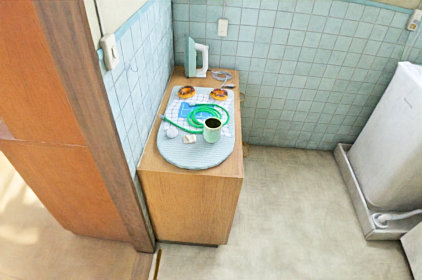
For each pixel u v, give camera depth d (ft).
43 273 4.250
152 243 4.512
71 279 4.238
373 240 5.056
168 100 4.397
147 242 4.339
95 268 4.437
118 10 2.234
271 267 4.633
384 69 5.175
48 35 1.713
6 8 1.717
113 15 2.141
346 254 4.831
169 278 4.408
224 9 4.584
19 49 1.981
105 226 4.405
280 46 5.043
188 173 3.194
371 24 4.526
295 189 6.043
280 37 4.909
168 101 4.374
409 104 4.249
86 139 2.498
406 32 4.532
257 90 5.841
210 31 4.926
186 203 3.725
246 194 5.876
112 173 2.891
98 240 4.856
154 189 3.509
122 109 2.605
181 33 4.992
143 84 3.275
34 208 5.262
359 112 6.070
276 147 7.118
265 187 6.052
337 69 5.297
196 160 3.253
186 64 4.808
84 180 3.359
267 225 5.302
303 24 4.682
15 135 2.797
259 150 6.996
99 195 3.616
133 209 3.486
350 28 4.636
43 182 3.504
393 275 4.457
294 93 5.828
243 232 5.162
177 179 3.297
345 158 6.345
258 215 5.475
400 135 4.457
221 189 3.396
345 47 4.925
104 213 4.028
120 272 4.425
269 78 5.593
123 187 3.091
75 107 2.199
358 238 5.097
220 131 3.389
